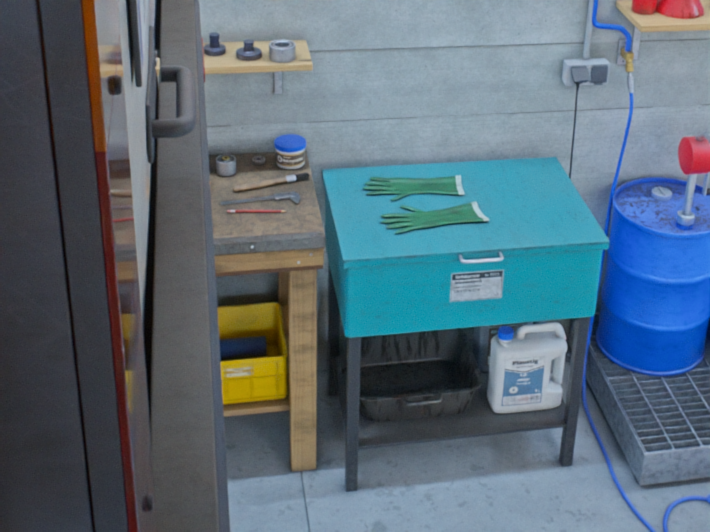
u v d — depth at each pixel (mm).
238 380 3669
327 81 3758
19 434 447
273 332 3975
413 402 3653
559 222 3556
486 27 3804
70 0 380
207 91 3678
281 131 3796
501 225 3518
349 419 3566
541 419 3802
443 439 3697
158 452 966
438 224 3482
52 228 413
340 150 3875
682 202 4060
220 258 3312
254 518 3565
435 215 3541
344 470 3778
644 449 3733
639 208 4003
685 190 4144
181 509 910
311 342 3556
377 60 3766
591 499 3726
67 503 466
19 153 398
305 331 3533
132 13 1006
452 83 3864
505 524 3606
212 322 1160
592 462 3883
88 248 420
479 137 3974
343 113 3820
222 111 3719
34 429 448
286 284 3972
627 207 4005
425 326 3466
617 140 4107
